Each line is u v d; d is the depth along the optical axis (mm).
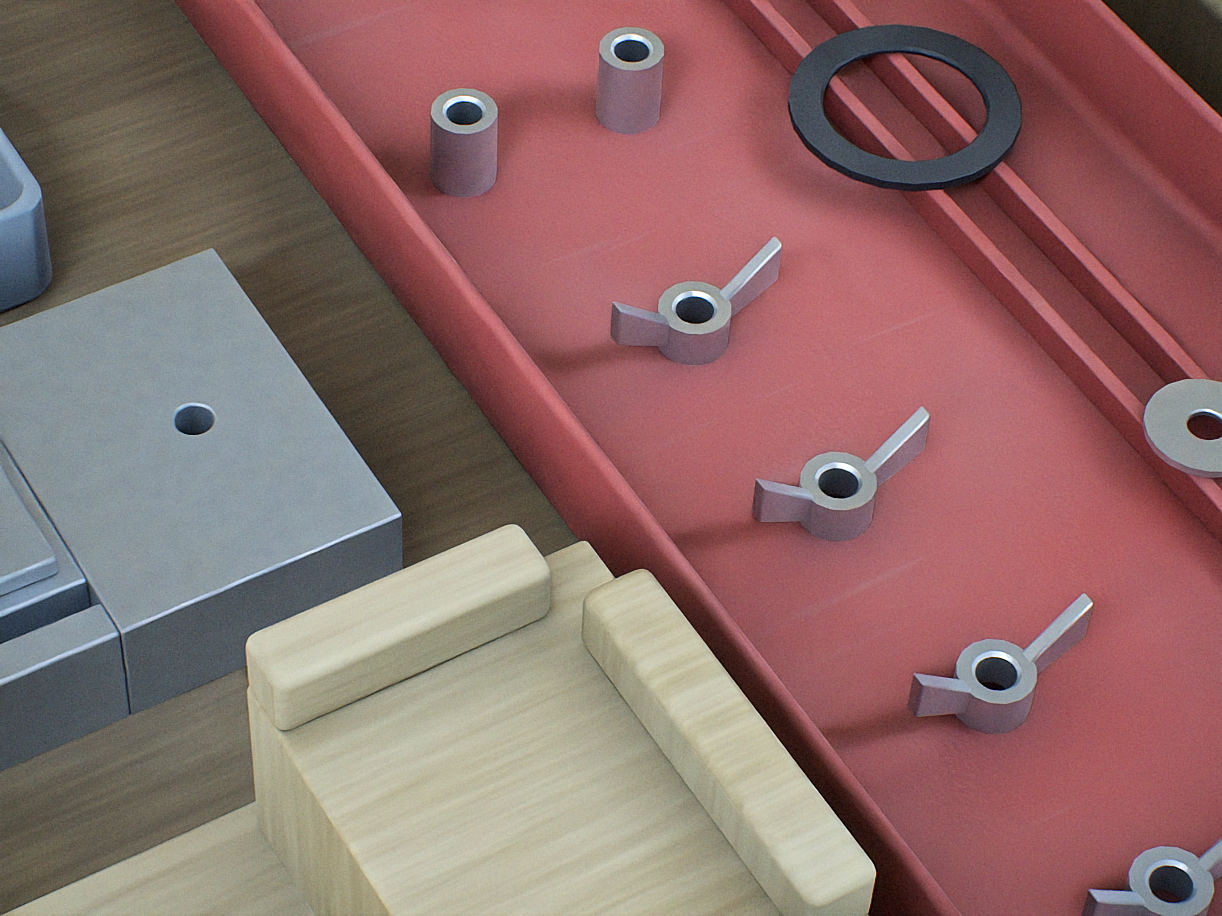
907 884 452
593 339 546
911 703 485
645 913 419
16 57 594
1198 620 510
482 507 526
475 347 527
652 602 439
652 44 573
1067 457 533
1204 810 486
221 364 515
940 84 593
